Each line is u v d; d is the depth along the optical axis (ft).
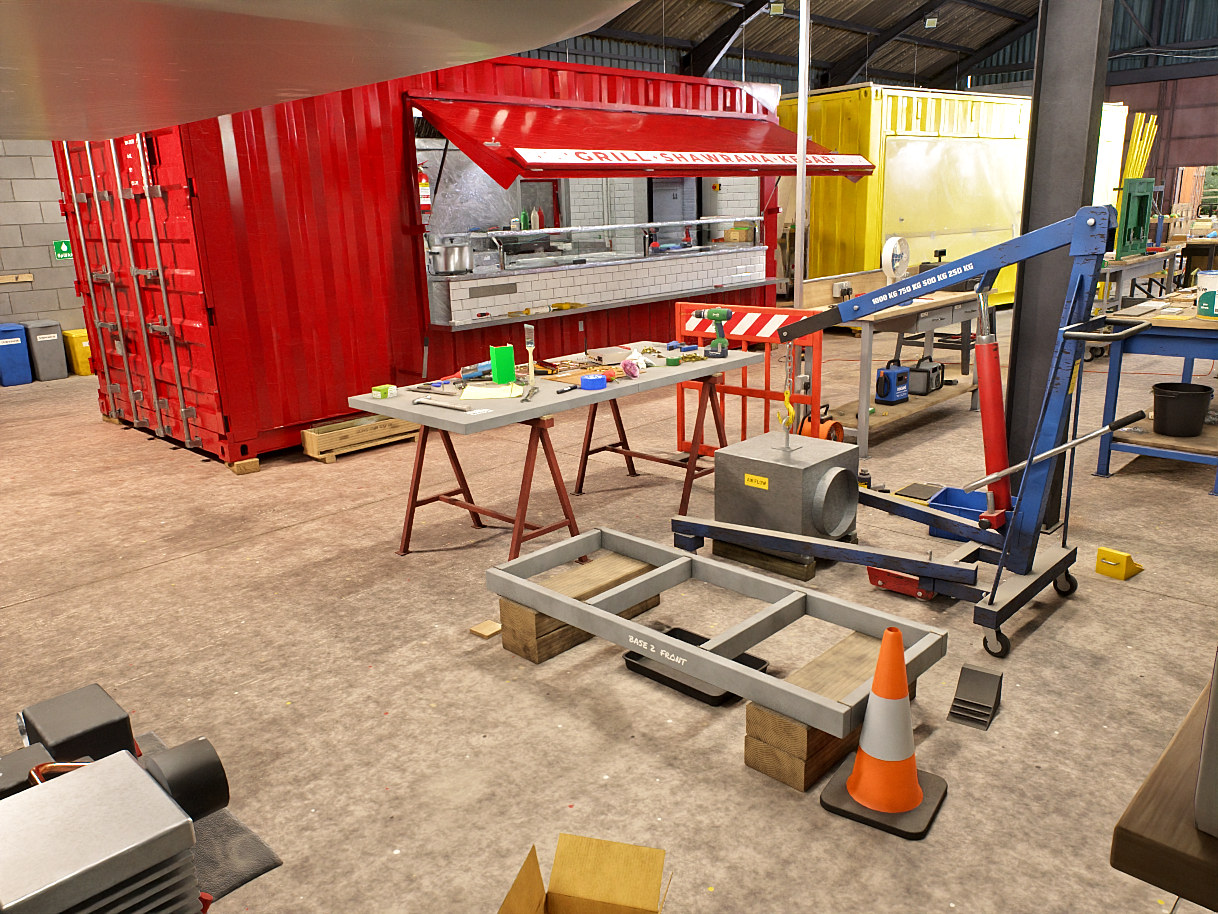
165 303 19.038
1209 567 12.738
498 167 18.768
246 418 19.034
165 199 18.745
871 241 33.483
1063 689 9.775
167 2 0.540
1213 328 15.085
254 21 0.597
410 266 21.262
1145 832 1.066
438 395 13.290
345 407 20.696
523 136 20.285
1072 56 12.801
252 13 0.576
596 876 6.281
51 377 31.104
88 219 22.253
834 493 12.990
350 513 16.302
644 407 23.886
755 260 30.141
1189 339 15.636
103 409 24.201
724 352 15.570
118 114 1.095
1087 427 20.359
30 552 14.928
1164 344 15.916
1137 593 12.008
